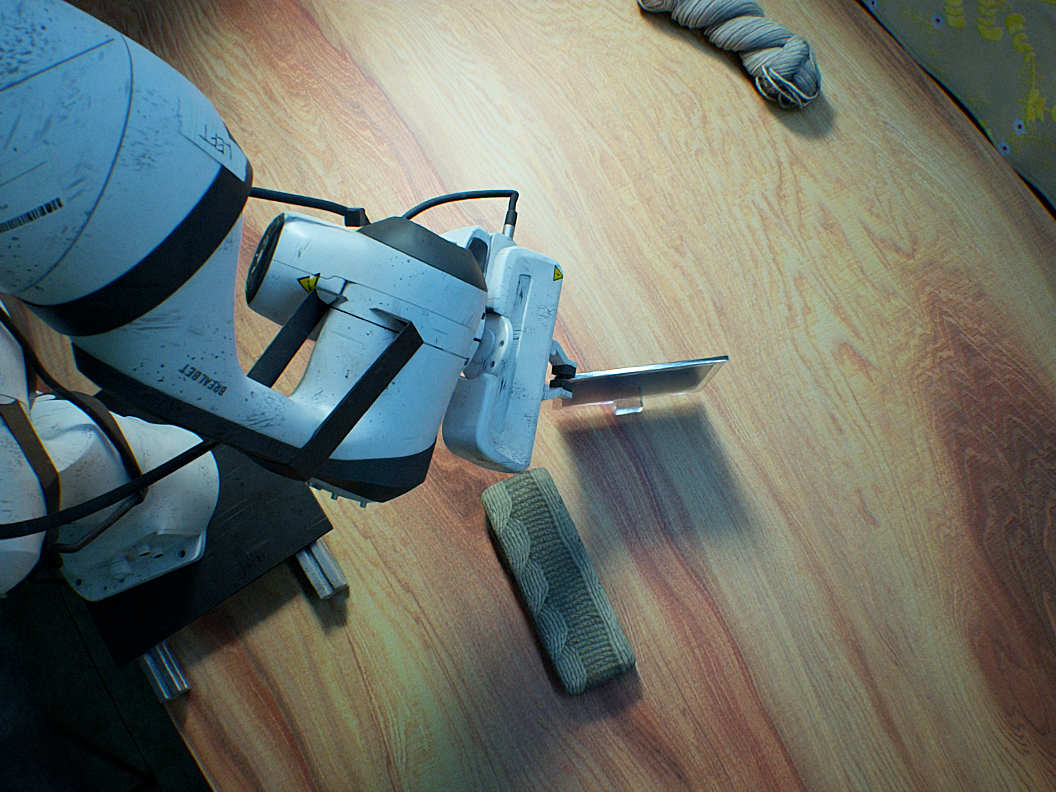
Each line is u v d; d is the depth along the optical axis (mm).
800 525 808
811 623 780
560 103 946
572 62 964
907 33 963
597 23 982
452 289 444
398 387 439
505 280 633
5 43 183
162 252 255
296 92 949
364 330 435
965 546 802
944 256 897
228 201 275
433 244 447
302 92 949
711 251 893
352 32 976
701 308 873
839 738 748
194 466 740
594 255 889
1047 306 882
